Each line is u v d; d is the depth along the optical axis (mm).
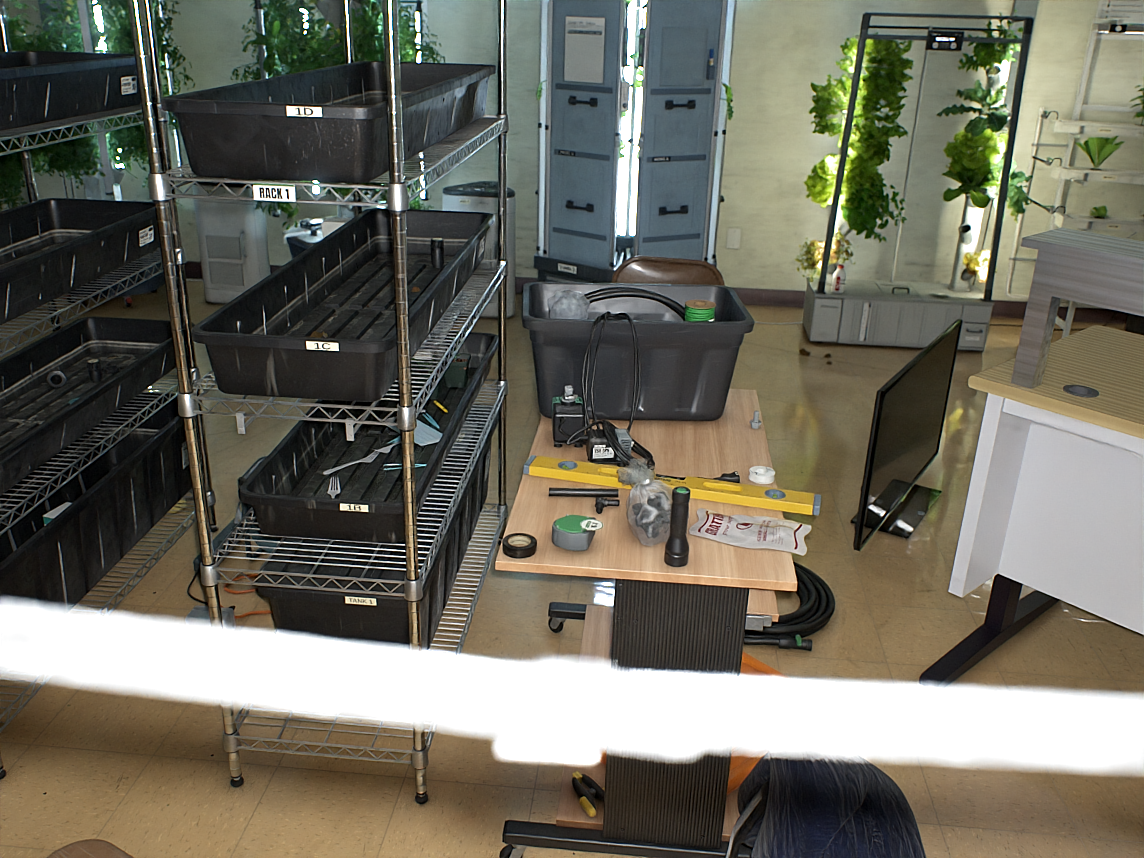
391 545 2459
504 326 3098
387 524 2181
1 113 2290
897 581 3244
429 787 2348
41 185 6340
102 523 2817
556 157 4966
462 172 6059
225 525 3475
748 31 5608
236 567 3223
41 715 2546
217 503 3623
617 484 2088
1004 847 2222
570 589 3152
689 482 2073
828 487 3867
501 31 2768
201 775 2365
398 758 2434
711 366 2353
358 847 2177
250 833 2206
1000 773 2438
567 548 1830
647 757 1998
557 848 2097
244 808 2273
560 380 2362
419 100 1974
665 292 2583
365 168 1770
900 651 2891
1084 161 5703
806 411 4588
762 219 5997
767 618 1886
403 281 1828
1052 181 5760
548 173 5014
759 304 6189
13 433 2681
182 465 3290
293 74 2321
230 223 5698
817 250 5353
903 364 5229
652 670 1917
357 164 1760
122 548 2955
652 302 2590
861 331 5445
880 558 3377
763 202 5959
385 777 2374
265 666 312
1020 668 2830
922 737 312
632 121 5087
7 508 2917
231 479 3804
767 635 2910
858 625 3008
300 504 2155
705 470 2178
